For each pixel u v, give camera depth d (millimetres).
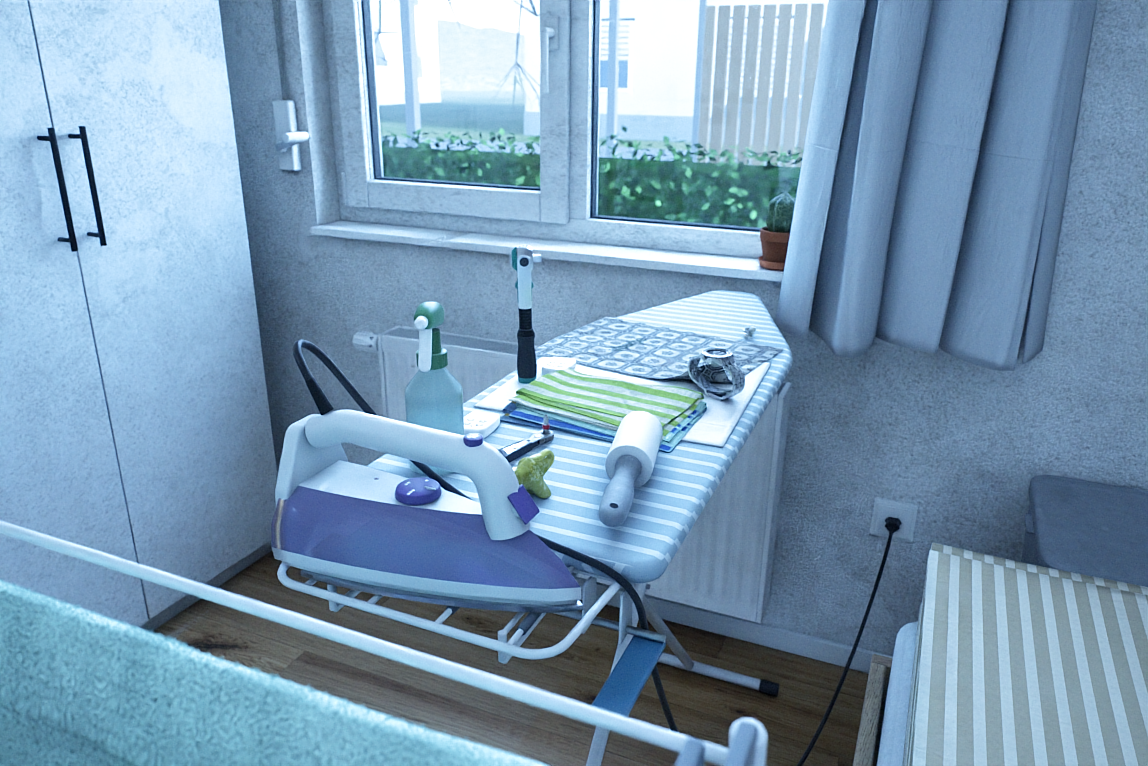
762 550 1857
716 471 969
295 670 1957
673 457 998
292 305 2342
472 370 2019
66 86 1636
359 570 756
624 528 841
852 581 1925
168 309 1930
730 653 2031
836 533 1904
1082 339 1583
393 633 2090
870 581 1907
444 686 1912
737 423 1097
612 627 811
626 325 1512
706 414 1119
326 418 776
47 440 1708
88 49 1665
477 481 717
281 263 2311
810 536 1932
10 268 1589
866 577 1908
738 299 1699
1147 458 1602
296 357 780
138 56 1767
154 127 1827
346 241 2199
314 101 2143
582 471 960
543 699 388
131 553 1936
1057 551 1382
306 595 2237
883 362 1743
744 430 1082
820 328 1680
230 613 2160
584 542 816
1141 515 1499
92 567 1847
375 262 2182
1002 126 1415
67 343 1716
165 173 1869
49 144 1622
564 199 1991
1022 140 1388
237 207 2072
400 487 766
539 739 1763
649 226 1949
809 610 1992
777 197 1741
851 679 1948
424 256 2116
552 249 1946
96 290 1758
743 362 1317
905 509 1810
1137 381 1568
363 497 767
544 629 2111
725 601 1931
